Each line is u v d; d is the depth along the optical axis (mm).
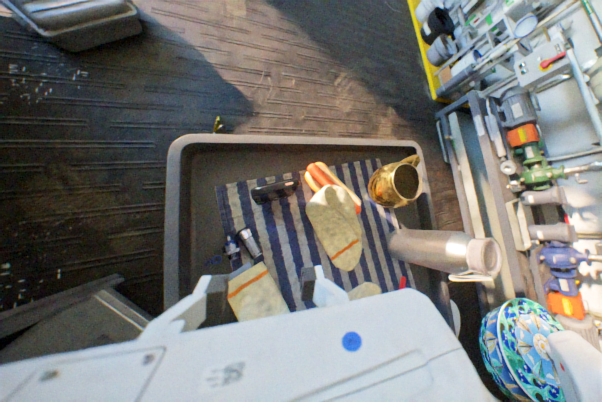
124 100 774
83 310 519
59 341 482
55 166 632
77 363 56
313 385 69
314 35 1381
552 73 1089
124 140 749
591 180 1439
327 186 321
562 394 250
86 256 627
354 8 1670
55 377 52
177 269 219
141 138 780
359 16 1677
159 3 915
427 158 1688
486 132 1459
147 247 718
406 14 2077
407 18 2067
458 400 73
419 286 444
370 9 1780
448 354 92
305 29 1352
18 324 347
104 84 748
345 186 375
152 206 753
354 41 1572
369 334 94
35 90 639
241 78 1055
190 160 278
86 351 60
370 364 81
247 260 289
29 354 450
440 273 432
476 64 1691
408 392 75
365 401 70
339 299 120
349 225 363
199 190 280
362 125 1416
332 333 91
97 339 504
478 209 1599
